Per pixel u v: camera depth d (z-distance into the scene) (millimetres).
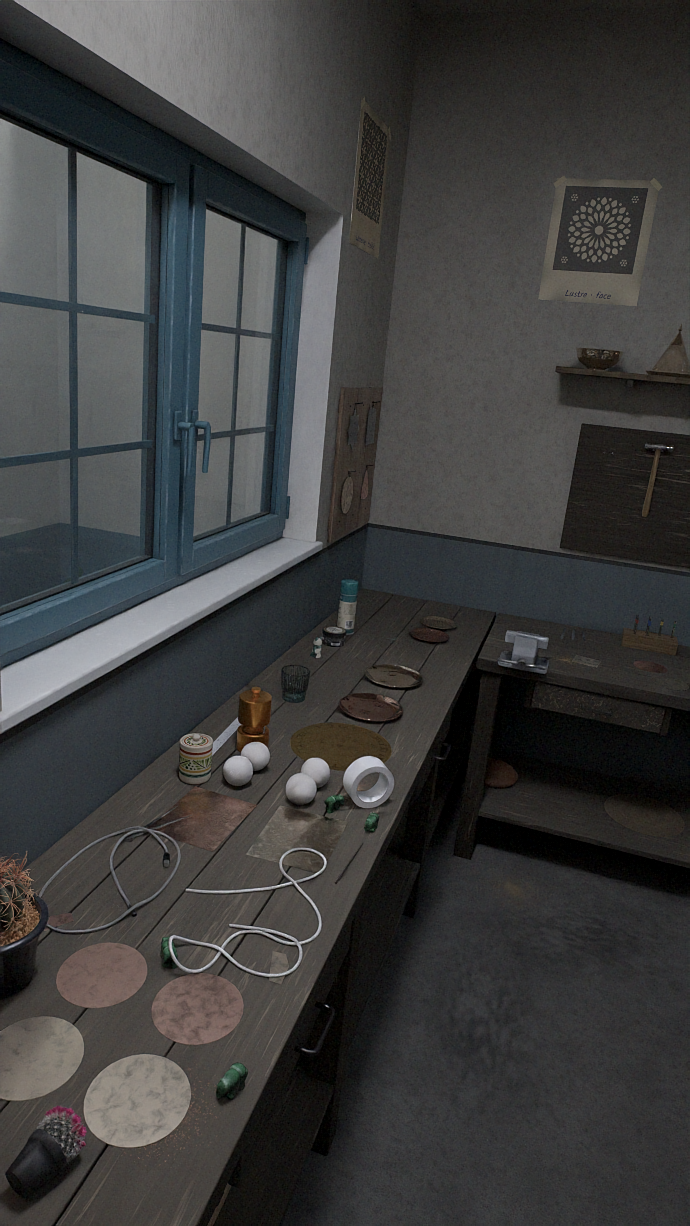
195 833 1653
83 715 1607
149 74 1443
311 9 2035
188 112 1584
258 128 1876
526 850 3184
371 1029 2258
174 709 1994
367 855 1636
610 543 3166
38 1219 907
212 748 1847
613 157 2847
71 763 1596
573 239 2952
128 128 1577
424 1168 1880
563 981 2508
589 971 2561
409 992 2405
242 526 2503
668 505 3063
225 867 1555
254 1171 1613
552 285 3013
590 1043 2282
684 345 2819
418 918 2731
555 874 3047
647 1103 2108
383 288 3077
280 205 2356
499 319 3104
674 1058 2258
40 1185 924
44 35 1239
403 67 2831
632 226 2881
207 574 2302
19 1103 1041
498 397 3179
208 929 1385
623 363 3006
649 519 3097
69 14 1226
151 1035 1162
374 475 3421
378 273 2981
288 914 1442
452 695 2484
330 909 1465
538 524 3257
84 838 1602
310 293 2611
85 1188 946
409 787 1917
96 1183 952
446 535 3388
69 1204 928
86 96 1477
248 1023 1200
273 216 2273
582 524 3181
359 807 1810
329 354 2643
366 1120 1985
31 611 1565
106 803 1730
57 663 1582
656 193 2832
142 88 1453
